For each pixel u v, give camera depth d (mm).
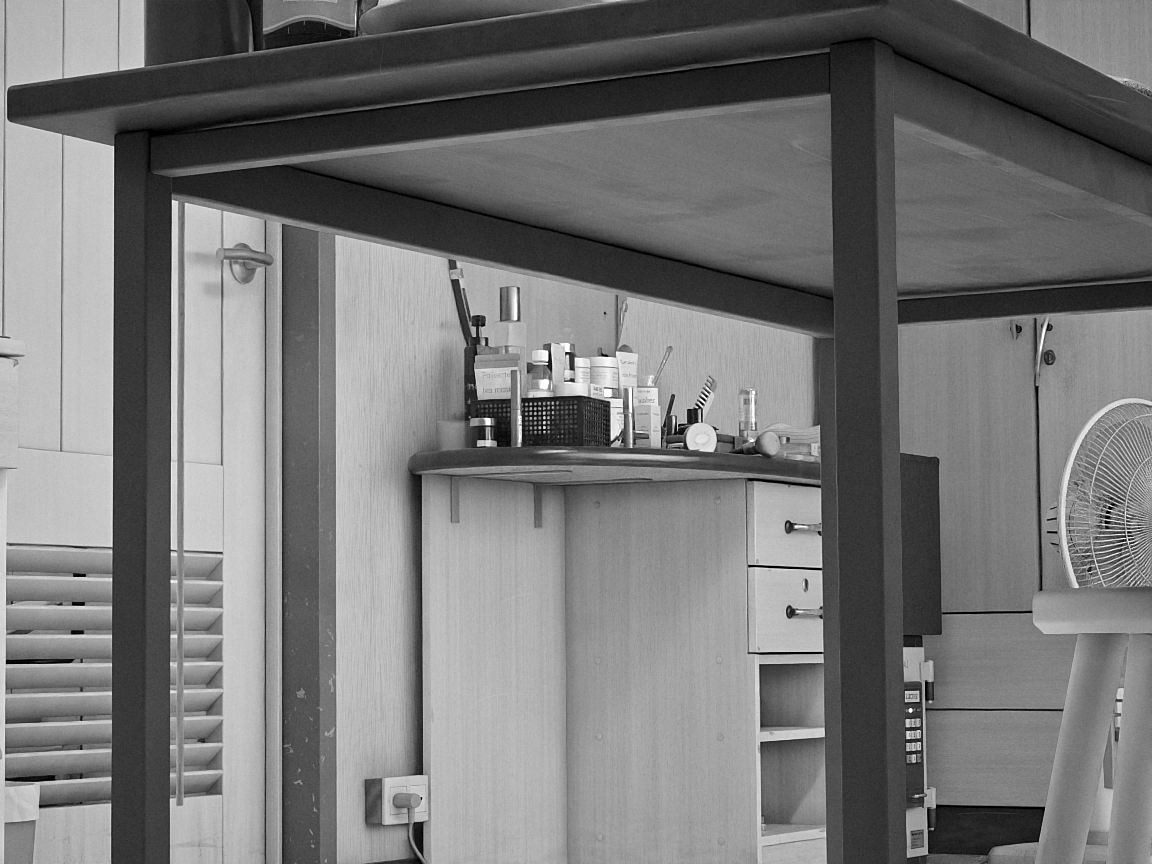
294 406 4318
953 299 2419
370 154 1732
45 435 3899
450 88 1531
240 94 1543
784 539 4748
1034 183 1863
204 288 4225
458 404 4647
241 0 1678
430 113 1544
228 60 1540
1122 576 5036
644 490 4762
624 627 4764
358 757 4351
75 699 3928
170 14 1669
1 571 3146
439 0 1503
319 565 4276
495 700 4616
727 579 4673
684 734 4694
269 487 4318
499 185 1852
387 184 1844
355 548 4371
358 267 4414
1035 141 1613
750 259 2214
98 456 3988
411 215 1887
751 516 4660
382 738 4410
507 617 4661
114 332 1642
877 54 1413
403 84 1520
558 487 4824
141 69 1571
